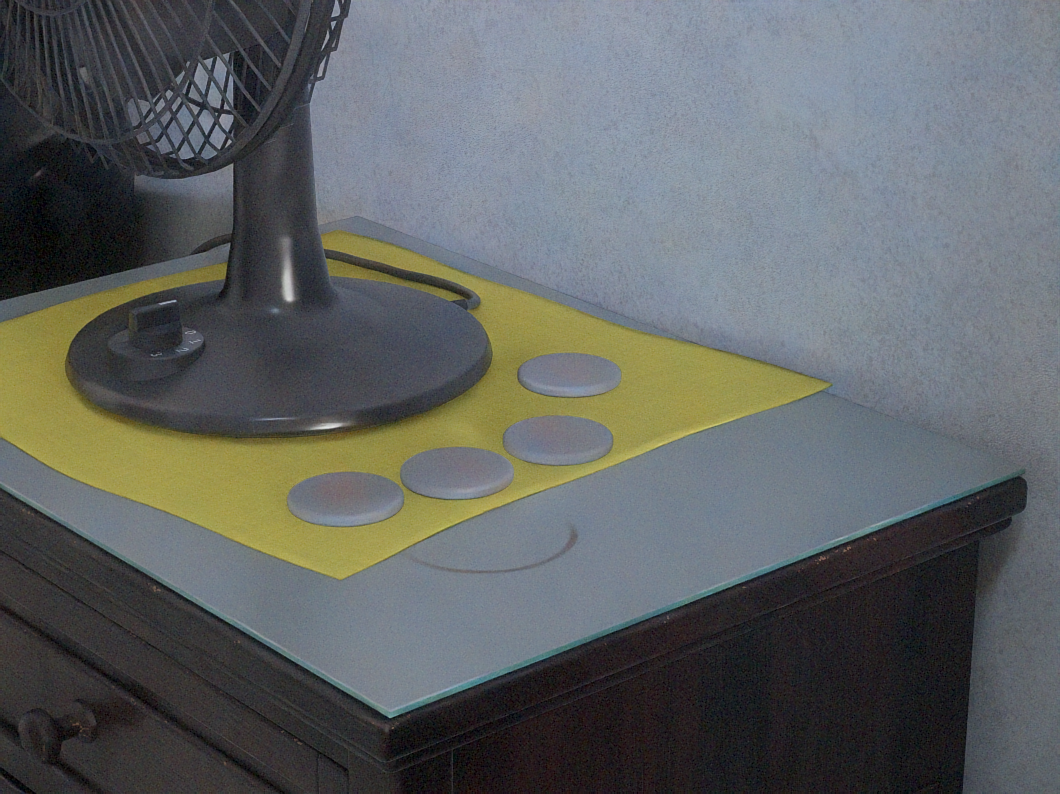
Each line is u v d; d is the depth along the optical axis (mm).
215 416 1369
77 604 1336
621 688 1220
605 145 1581
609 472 1344
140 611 1243
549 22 1595
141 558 1245
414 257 1665
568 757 1209
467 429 1396
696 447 1375
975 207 1367
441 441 1380
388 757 1110
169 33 1240
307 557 1243
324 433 1375
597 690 1196
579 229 1618
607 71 1564
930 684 1375
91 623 1329
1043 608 1395
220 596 1207
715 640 1239
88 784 1386
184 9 1312
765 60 1460
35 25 1327
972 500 1328
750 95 1476
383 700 1113
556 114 1610
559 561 1243
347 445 1375
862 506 1304
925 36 1366
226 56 1876
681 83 1517
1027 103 1324
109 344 1418
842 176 1435
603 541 1264
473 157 1683
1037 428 1369
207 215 1945
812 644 1302
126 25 1388
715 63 1491
